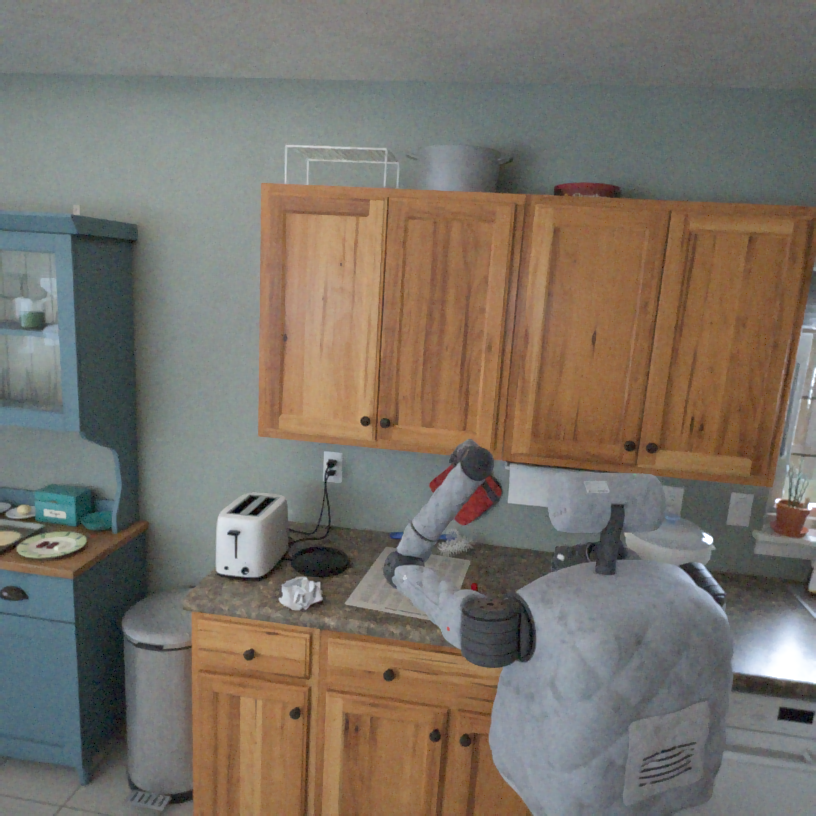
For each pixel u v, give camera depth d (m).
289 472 2.352
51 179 2.271
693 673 1.113
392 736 1.785
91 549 2.199
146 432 2.408
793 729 1.614
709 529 2.162
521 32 1.581
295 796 1.864
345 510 2.348
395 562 1.410
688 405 1.787
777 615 1.902
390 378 1.893
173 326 2.310
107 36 1.792
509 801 1.769
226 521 1.886
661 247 1.712
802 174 1.916
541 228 1.748
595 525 1.208
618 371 1.798
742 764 1.657
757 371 1.743
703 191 1.965
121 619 2.364
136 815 2.159
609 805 1.084
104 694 2.298
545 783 1.116
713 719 1.155
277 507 1.995
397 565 1.405
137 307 2.316
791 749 1.629
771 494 2.185
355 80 2.054
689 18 1.441
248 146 2.145
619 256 1.739
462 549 2.225
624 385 1.803
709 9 1.389
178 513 2.454
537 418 1.858
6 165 2.286
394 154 2.080
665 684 1.093
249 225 2.197
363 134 2.082
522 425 1.861
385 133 2.072
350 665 1.752
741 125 1.915
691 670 1.111
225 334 2.286
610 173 1.994
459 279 1.814
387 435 1.928
